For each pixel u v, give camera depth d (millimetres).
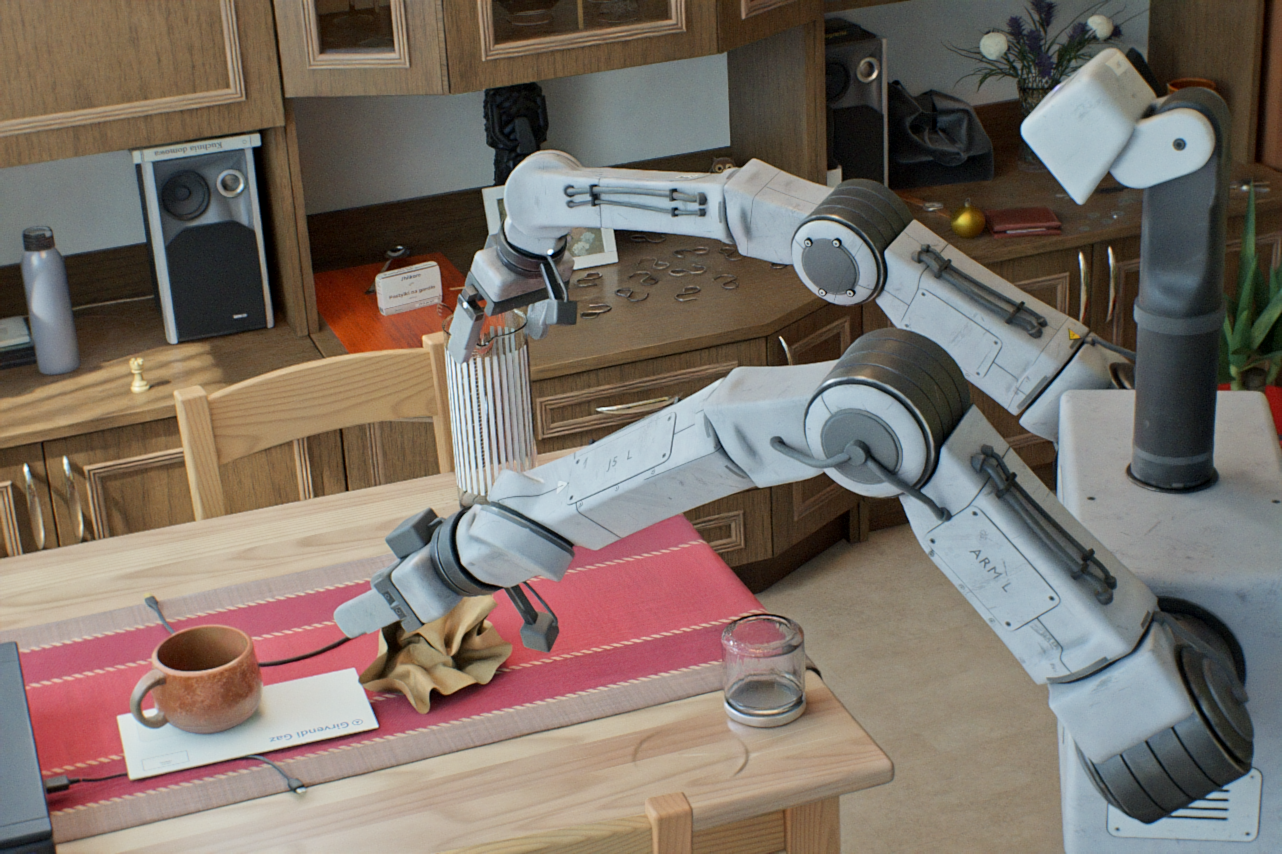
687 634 2163
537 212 2173
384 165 3886
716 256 3826
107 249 3756
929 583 3798
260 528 2419
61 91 3288
